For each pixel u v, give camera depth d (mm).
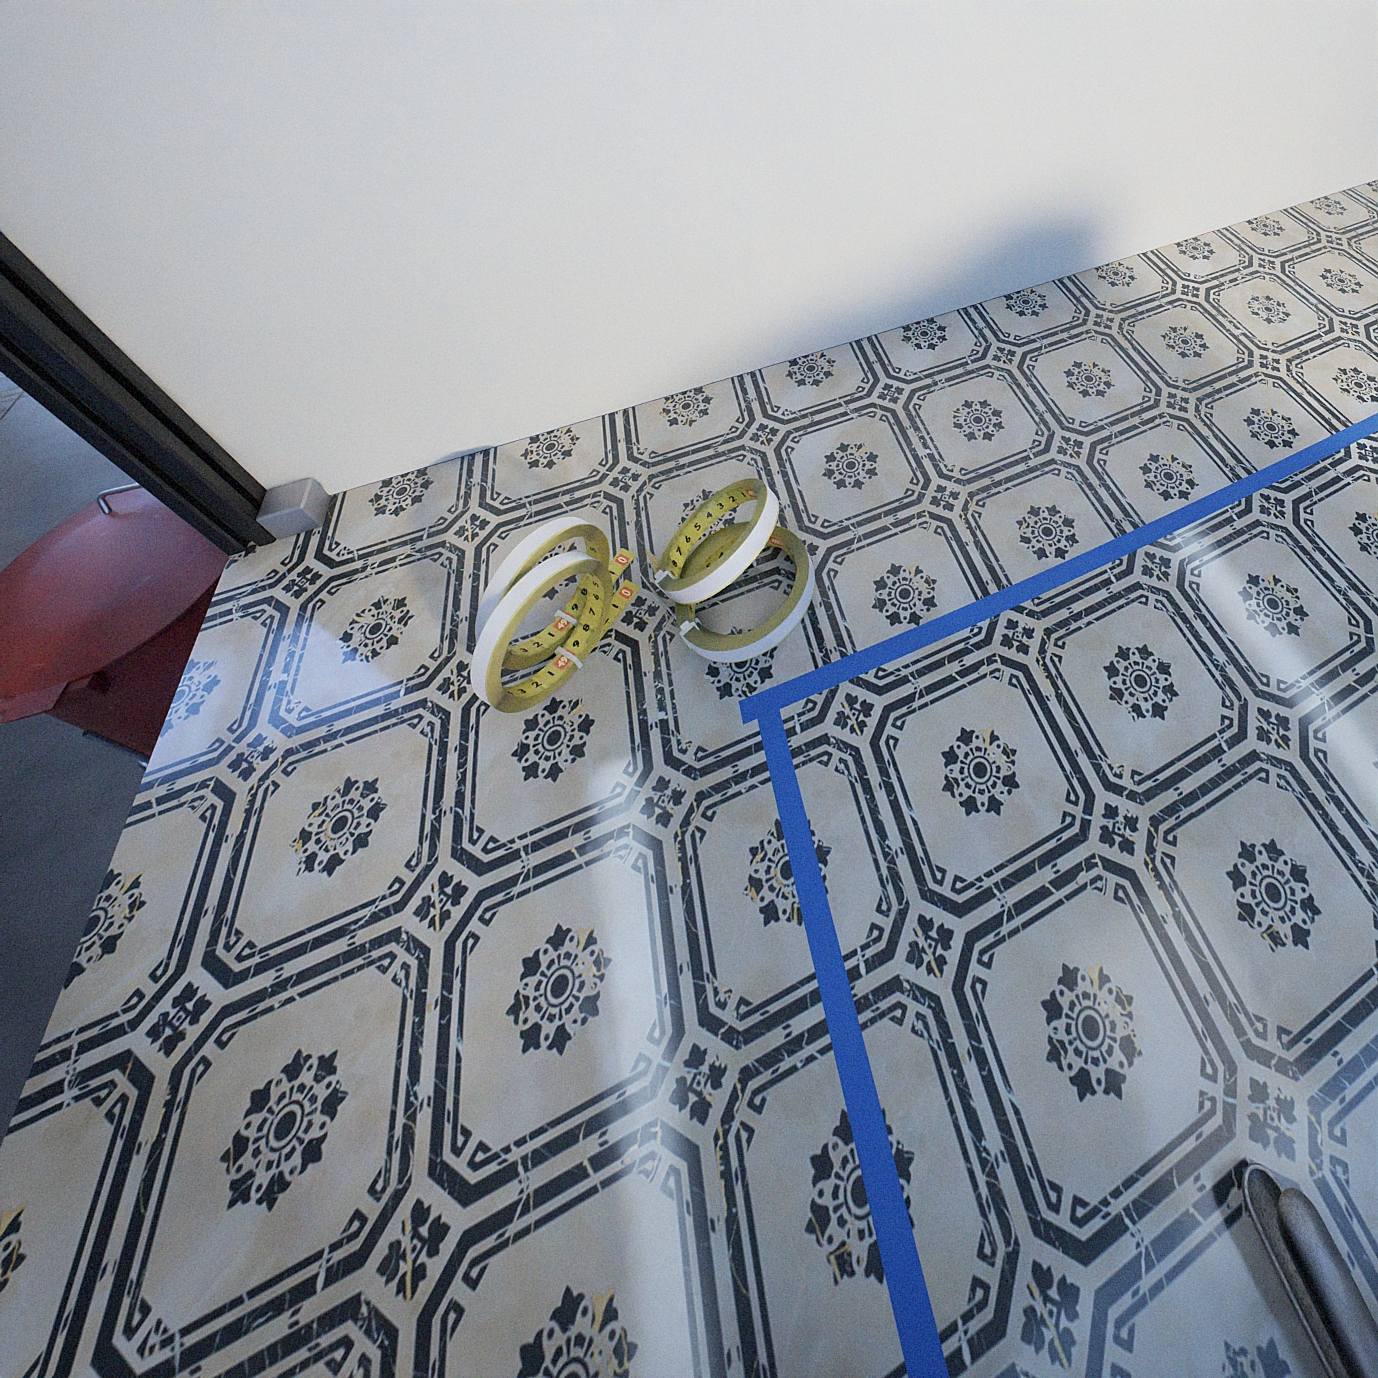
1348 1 630
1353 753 353
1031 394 562
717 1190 235
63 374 328
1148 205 677
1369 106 746
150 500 847
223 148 330
